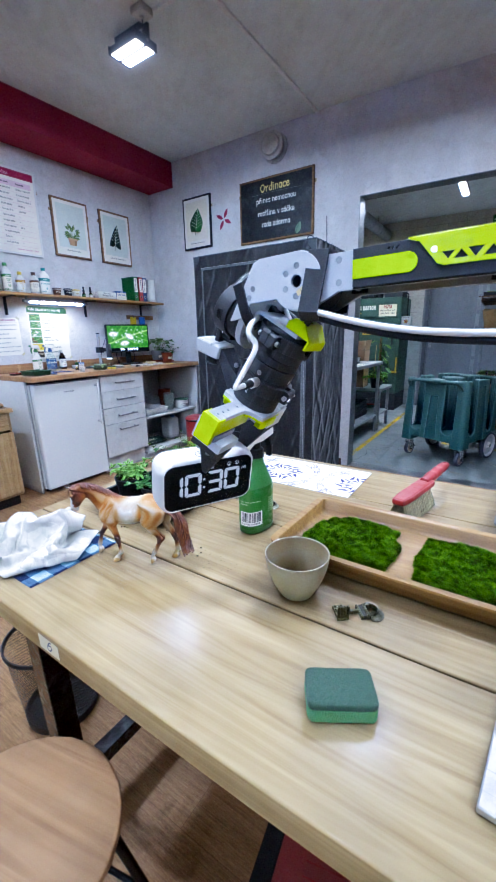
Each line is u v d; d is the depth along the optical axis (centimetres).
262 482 77.2
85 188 342.6
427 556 66.5
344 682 41.7
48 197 316.5
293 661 47.6
